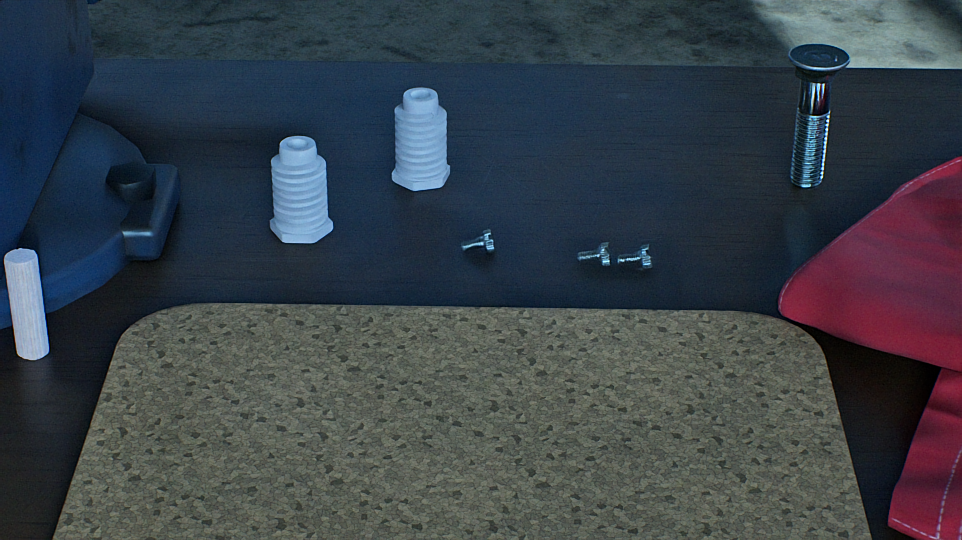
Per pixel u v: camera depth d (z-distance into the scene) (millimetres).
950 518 512
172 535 511
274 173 646
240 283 632
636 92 759
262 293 626
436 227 665
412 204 679
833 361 592
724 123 735
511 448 546
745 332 599
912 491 521
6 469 543
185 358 586
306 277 635
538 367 582
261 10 2967
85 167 656
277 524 516
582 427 554
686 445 547
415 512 520
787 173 700
